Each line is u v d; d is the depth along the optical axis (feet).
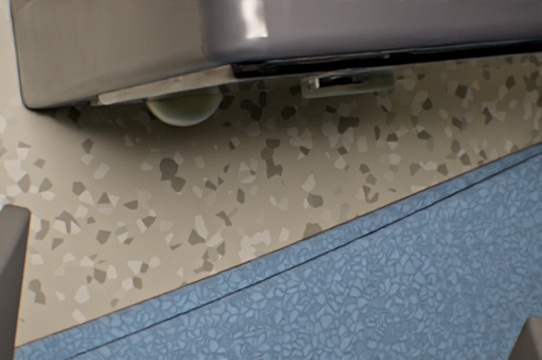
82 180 0.517
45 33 0.420
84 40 0.356
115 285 0.526
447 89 0.613
